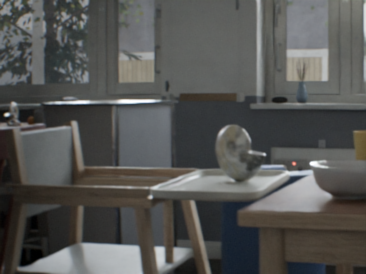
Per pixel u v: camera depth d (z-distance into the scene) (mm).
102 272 1735
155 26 4512
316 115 4248
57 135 1916
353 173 1461
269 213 1370
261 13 4348
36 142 1808
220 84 4352
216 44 4336
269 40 4422
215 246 4436
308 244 1401
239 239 2627
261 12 4347
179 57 4391
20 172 1709
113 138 3260
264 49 4423
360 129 4201
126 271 1749
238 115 4345
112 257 1889
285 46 4415
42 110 3571
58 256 1888
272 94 4448
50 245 3515
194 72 4379
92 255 1907
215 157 4398
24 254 4489
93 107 3308
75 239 2049
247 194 1600
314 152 4182
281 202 1470
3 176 4617
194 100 4385
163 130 3537
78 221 2042
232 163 1850
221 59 4337
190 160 4434
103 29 4645
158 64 4589
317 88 4391
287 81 4431
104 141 3292
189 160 4435
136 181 1982
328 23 4348
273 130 4309
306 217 1355
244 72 4315
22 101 4818
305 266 2639
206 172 1997
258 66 4319
